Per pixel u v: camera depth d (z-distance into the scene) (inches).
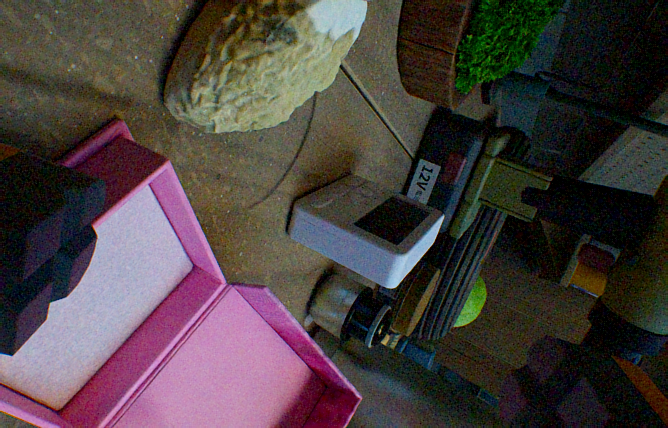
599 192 14.22
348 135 9.95
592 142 30.29
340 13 5.16
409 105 12.85
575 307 64.87
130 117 4.72
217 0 4.81
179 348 5.69
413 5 9.37
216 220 6.87
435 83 10.53
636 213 13.61
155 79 4.80
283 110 5.33
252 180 7.29
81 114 4.22
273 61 4.77
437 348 70.35
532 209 14.99
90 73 4.13
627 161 26.78
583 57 20.30
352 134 10.13
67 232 2.14
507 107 30.92
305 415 6.98
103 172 4.21
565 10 17.61
